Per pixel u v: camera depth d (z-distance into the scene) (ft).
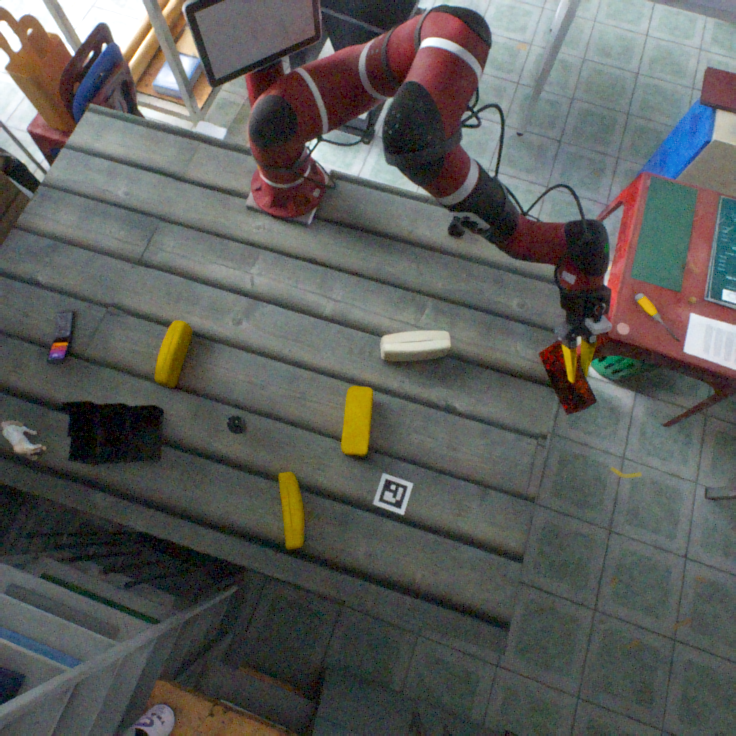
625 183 7.757
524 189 7.693
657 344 5.142
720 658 5.680
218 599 5.061
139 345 3.961
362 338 4.008
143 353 3.940
